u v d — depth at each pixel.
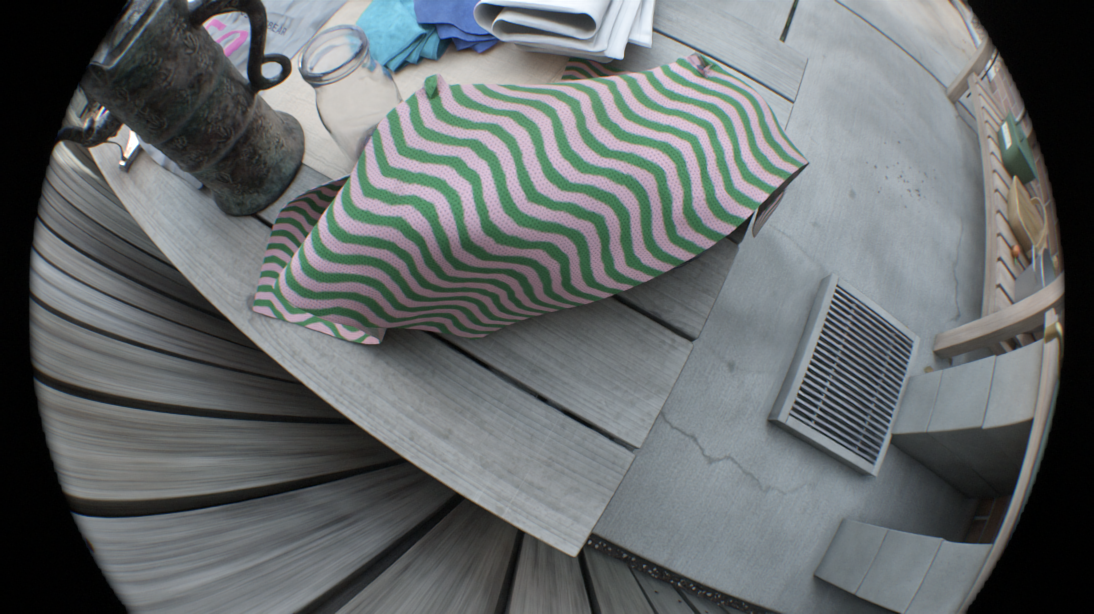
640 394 0.312
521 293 0.237
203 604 0.137
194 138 0.242
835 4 1.168
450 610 0.308
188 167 0.267
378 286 0.208
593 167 0.197
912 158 1.007
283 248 0.324
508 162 0.193
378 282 0.206
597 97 0.203
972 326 0.731
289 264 0.197
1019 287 0.632
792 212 0.954
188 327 0.542
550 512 0.293
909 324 0.890
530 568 0.518
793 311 0.899
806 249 0.933
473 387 0.313
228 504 0.271
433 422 0.307
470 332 0.285
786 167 0.193
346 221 0.190
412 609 0.277
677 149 0.195
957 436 0.583
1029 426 0.355
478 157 0.192
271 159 0.324
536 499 0.295
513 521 0.291
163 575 0.130
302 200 0.308
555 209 0.198
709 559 0.781
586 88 0.206
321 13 0.396
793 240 0.937
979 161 1.029
